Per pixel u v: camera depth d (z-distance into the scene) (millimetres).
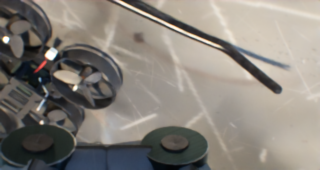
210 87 465
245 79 450
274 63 433
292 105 453
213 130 493
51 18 469
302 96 445
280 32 415
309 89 439
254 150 494
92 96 510
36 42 490
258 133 481
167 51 455
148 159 155
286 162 492
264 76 419
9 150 155
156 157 155
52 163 151
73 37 475
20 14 475
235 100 466
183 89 475
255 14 412
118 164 155
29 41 491
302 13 401
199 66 455
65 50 486
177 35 443
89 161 154
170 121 501
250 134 484
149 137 161
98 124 530
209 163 520
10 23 469
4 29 469
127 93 496
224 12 419
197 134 163
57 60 474
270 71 439
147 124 512
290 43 419
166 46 453
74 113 512
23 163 151
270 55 430
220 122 485
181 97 481
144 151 156
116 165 154
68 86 502
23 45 496
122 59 474
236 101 466
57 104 505
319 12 397
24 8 456
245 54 436
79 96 502
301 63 426
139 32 452
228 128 487
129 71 480
